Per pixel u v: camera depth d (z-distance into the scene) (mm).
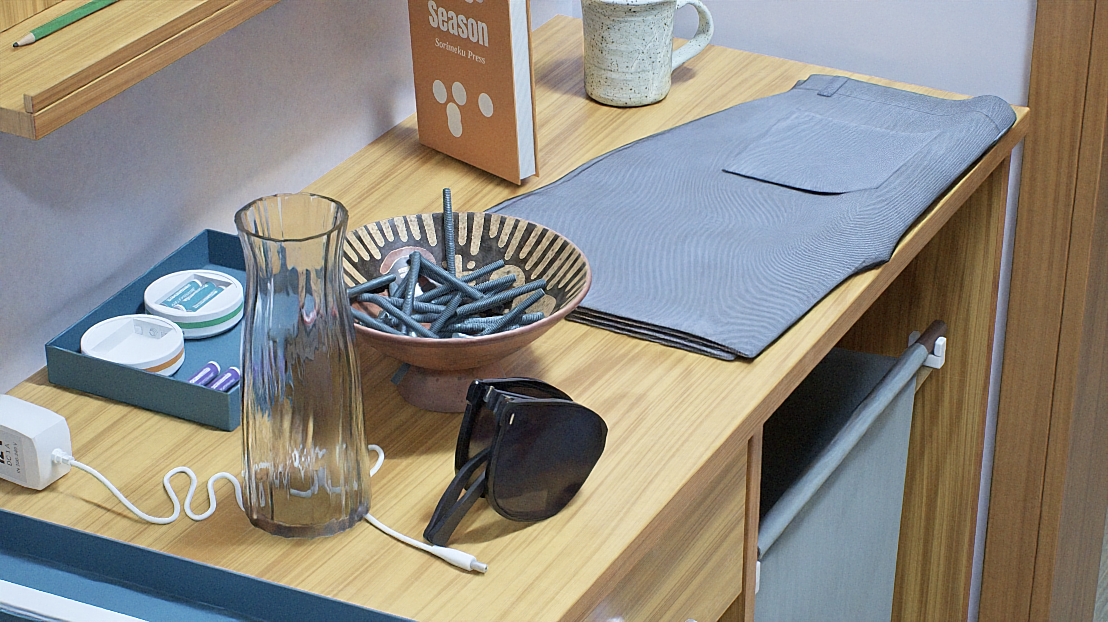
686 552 1675
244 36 1869
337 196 1976
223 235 1853
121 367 1678
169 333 1729
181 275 1806
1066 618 2434
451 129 2023
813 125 2056
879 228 1875
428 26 2000
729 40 2281
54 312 1736
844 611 2153
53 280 1727
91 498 1587
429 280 1735
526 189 1987
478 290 1709
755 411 1691
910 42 2193
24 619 1421
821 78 2151
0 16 1584
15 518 1518
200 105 1838
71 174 1718
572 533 1550
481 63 1962
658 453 1634
